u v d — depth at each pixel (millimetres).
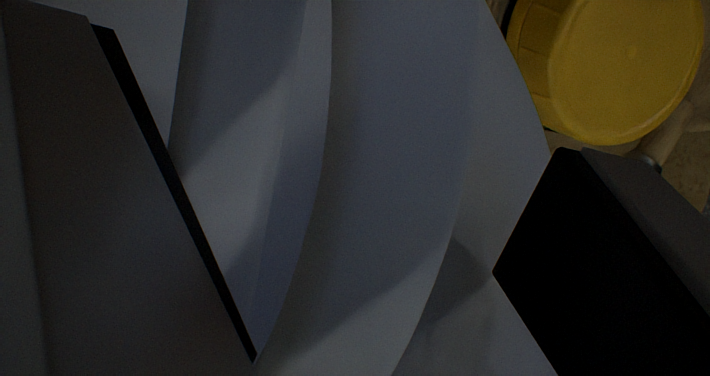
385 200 81
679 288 112
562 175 123
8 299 84
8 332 82
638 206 119
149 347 79
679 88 503
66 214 86
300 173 121
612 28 485
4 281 86
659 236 116
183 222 91
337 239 81
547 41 478
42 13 107
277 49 101
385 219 81
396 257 83
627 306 114
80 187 90
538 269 123
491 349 133
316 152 122
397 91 79
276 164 106
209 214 106
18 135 92
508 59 145
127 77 105
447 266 128
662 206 121
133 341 79
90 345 77
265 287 119
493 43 143
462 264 130
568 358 118
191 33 100
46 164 90
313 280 84
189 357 79
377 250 82
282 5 100
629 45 490
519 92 144
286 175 121
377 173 80
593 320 117
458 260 129
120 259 85
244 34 100
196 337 81
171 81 119
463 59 80
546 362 142
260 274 119
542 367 141
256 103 103
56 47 104
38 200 87
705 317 109
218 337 82
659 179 126
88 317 79
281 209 120
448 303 128
